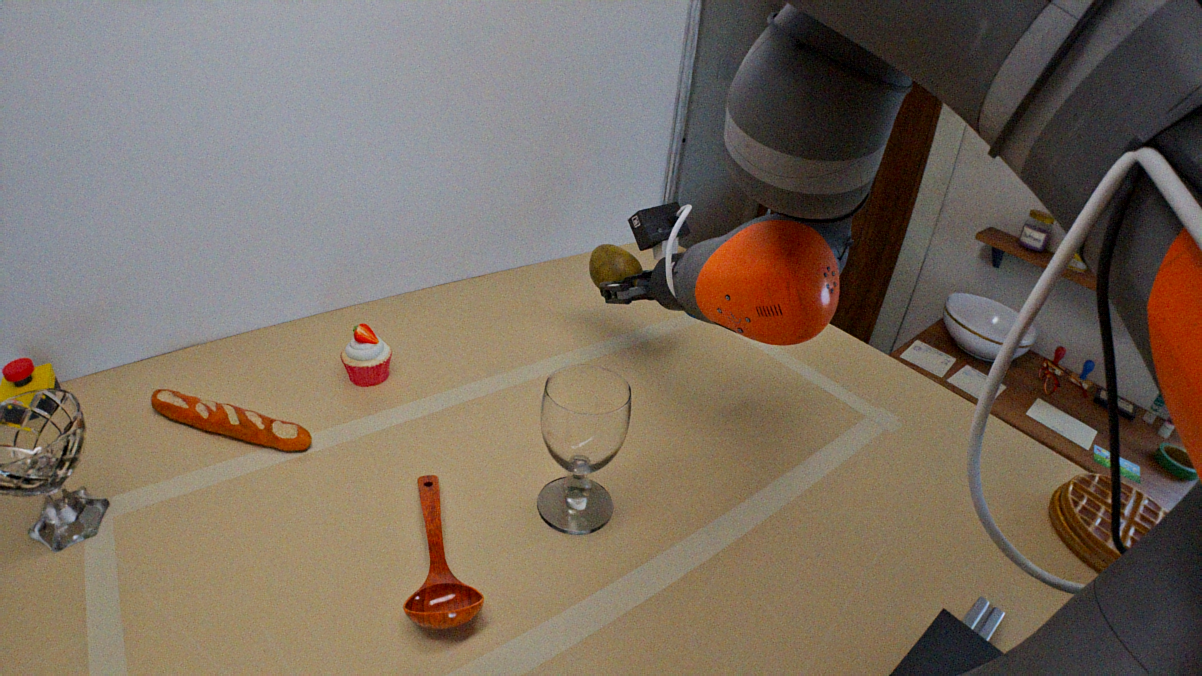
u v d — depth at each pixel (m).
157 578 0.480
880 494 0.674
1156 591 0.233
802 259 0.547
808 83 0.392
